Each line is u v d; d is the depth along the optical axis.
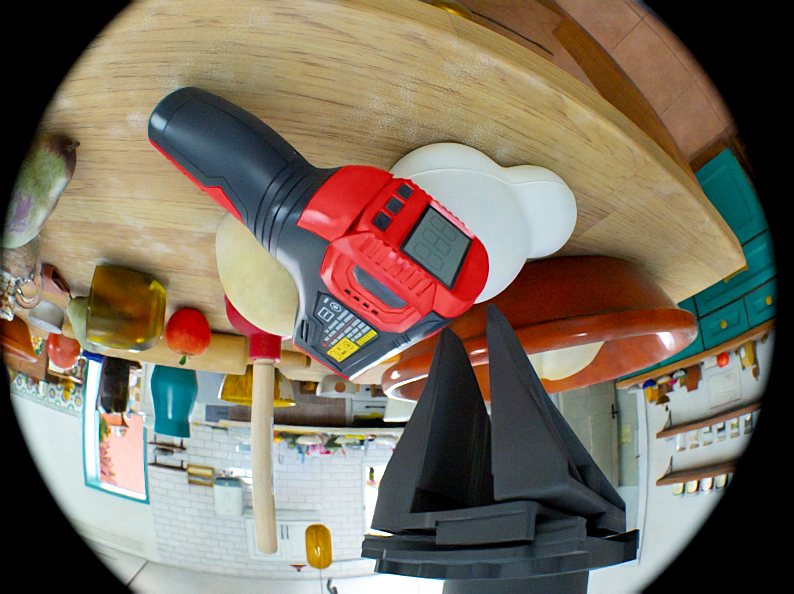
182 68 0.114
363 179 0.117
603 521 0.087
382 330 0.135
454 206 0.152
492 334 0.125
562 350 0.339
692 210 0.209
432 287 0.112
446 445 0.120
